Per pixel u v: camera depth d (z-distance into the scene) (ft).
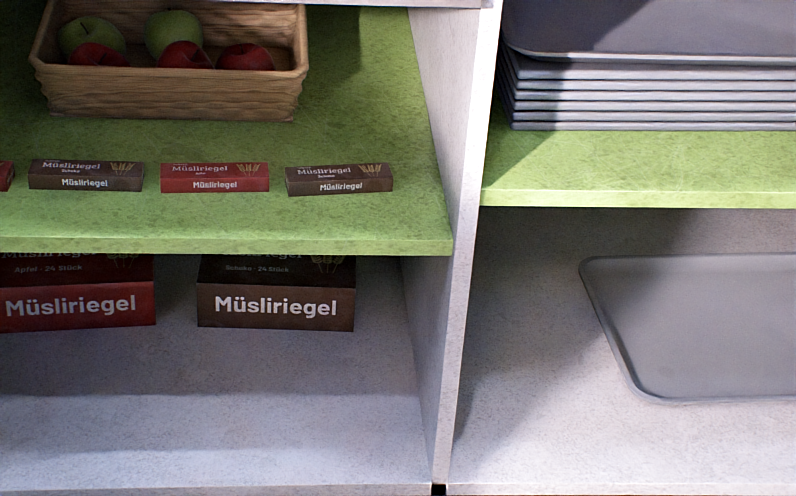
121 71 4.634
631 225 6.383
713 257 6.077
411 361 5.401
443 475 4.800
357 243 4.240
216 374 5.260
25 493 4.690
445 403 4.607
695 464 4.996
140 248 4.190
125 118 4.799
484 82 3.911
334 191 4.445
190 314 5.579
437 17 4.749
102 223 4.221
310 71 5.219
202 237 4.189
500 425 5.106
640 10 4.800
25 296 5.318
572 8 4.783
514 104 4.438
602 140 4.476
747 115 4.543
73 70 4.619
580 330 5.650
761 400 5.241
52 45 4.938
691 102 4.502
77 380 5.185
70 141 4.641
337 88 5.111
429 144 4.785
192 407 5.088
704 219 6.468
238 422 5.031
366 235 4.256
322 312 5.480
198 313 5.467
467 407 5.182
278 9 5.280
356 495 4.823
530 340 5.569
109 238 4.160
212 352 5.375
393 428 5.054
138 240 4.172
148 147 4.641
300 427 5.027
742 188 4.259
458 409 5.169
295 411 5.102
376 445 4.969
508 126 4.521
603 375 5.403
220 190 4.414
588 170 4.300
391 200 4.445
